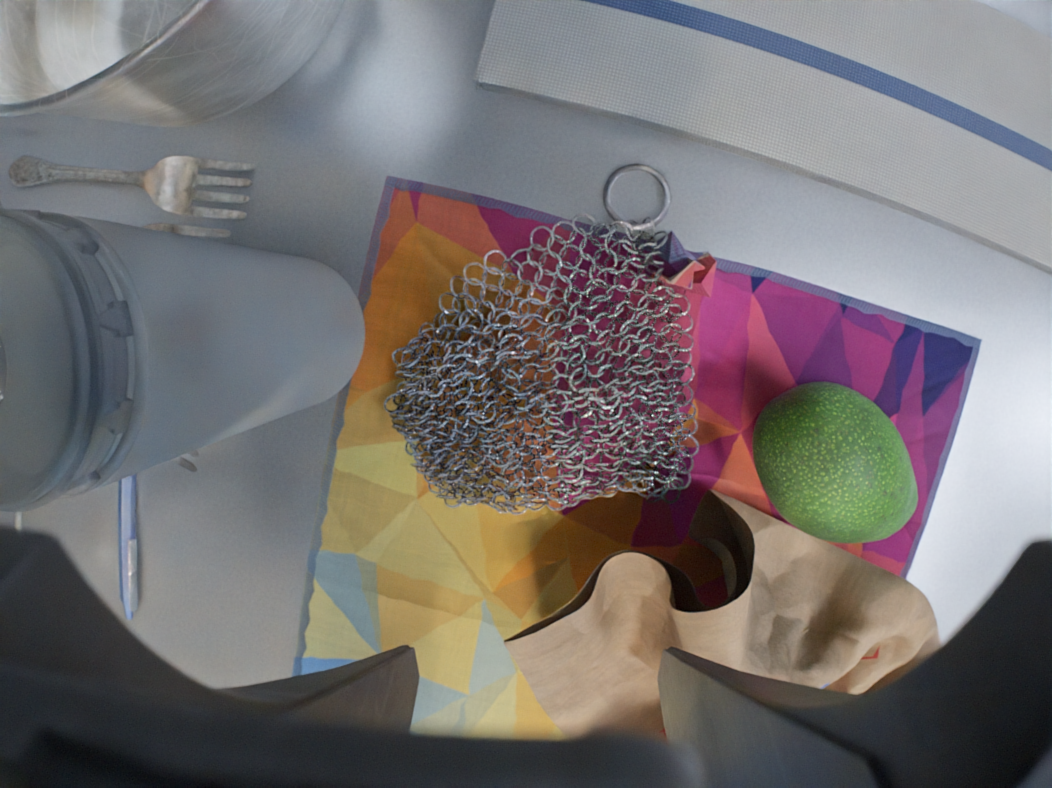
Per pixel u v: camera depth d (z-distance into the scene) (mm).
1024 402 252
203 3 136
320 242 256
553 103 244
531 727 281
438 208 252
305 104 249
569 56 232
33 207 259
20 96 172
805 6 224
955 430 254
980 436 255
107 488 276
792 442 208
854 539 216
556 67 233
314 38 212
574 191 250
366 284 257
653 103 234
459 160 250
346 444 266
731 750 85
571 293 254
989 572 264
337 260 257
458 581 273
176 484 274
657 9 228
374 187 252
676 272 238
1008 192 230
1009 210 231
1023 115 224
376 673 104
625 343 256
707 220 249
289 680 86
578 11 229
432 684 280
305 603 278
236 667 286
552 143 247
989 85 224
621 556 239
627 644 268
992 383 252
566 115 246
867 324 250
